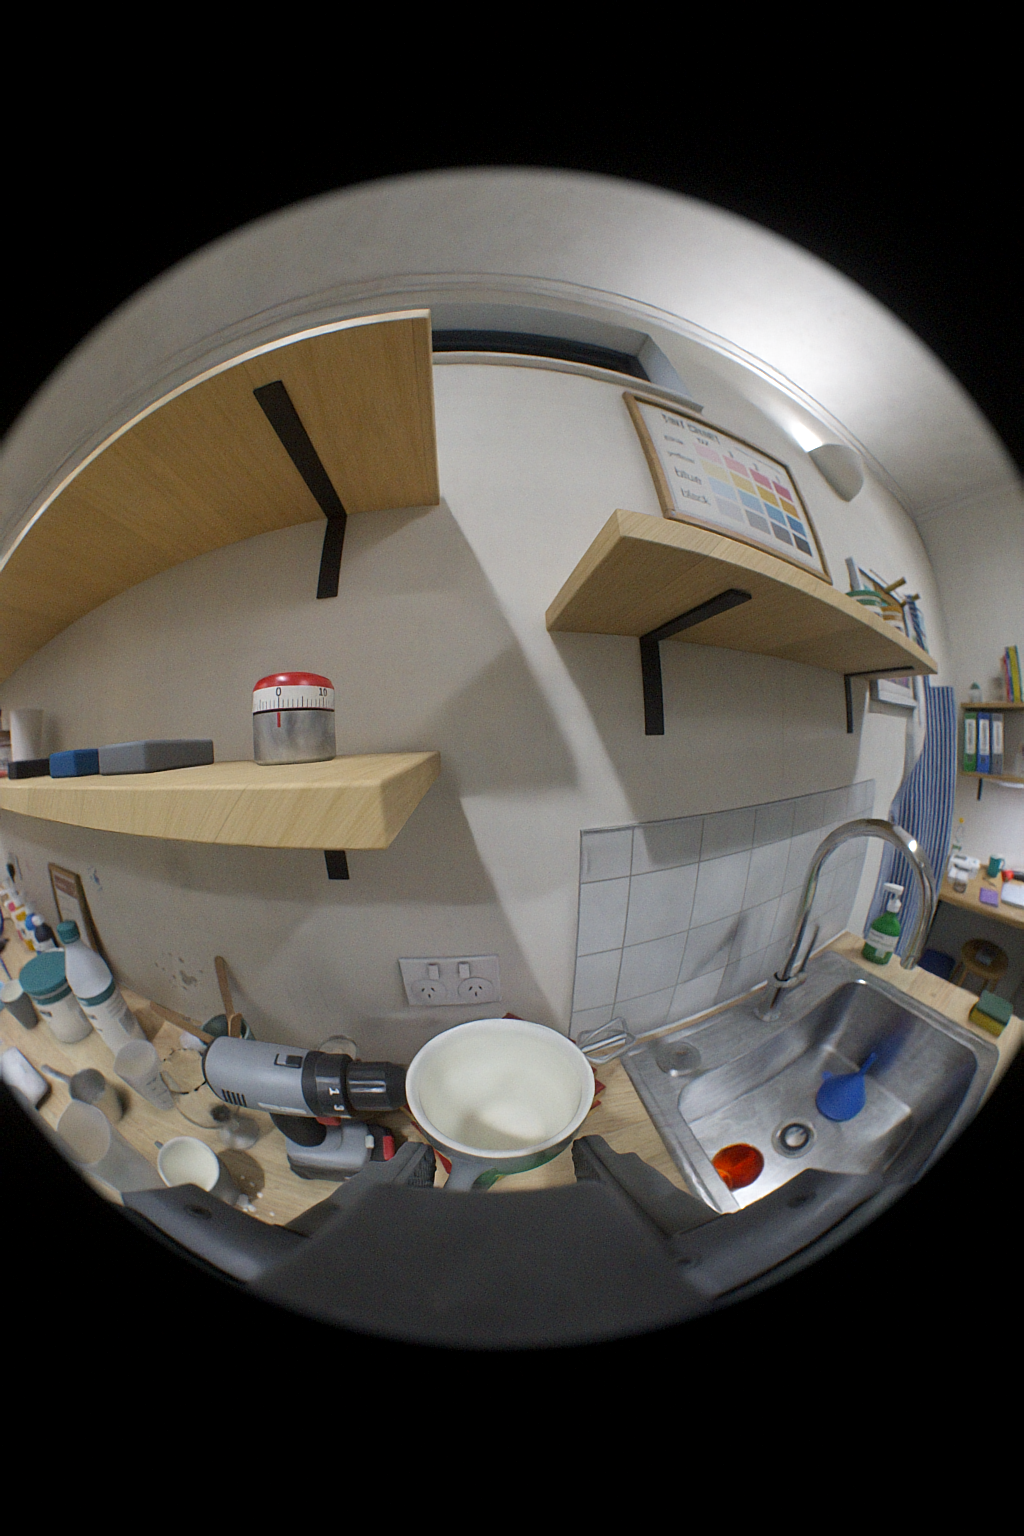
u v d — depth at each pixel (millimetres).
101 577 188
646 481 326
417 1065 105
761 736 365
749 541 332
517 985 348
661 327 302
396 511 298
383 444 196
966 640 427
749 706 360
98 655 248
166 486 135
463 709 321
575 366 285
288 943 314
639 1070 303
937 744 346
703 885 359
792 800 370
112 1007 157
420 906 329
